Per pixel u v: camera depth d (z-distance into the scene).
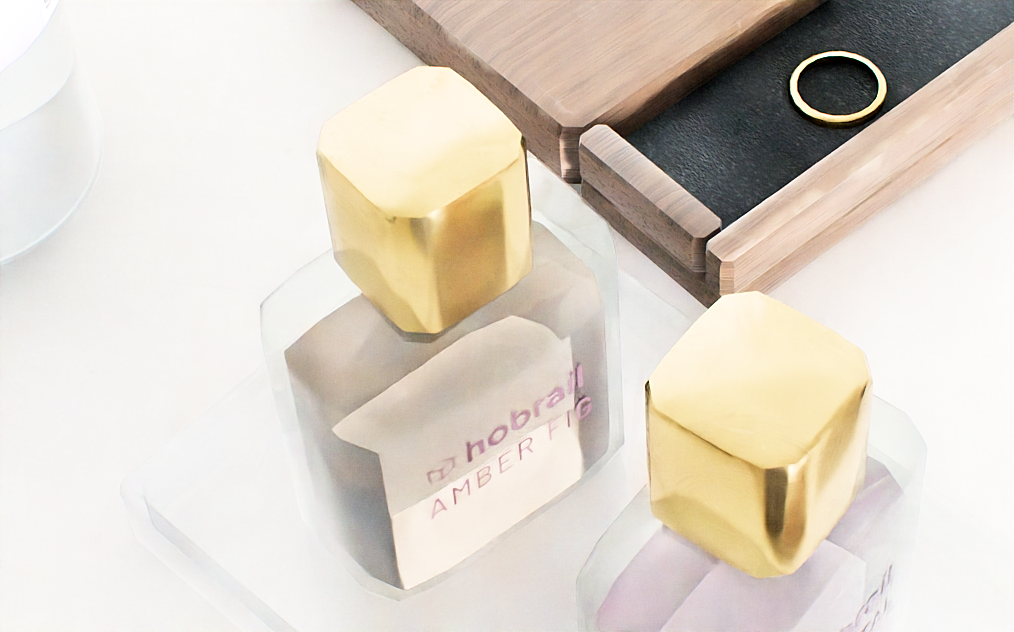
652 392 0.371
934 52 0.531
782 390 0.369
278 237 0.523
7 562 0.478
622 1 0.530
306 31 0.558
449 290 0.410
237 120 0.543
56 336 0.511
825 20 0.538
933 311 0.501
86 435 0.495
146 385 0.502
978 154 0.525
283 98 0.546
